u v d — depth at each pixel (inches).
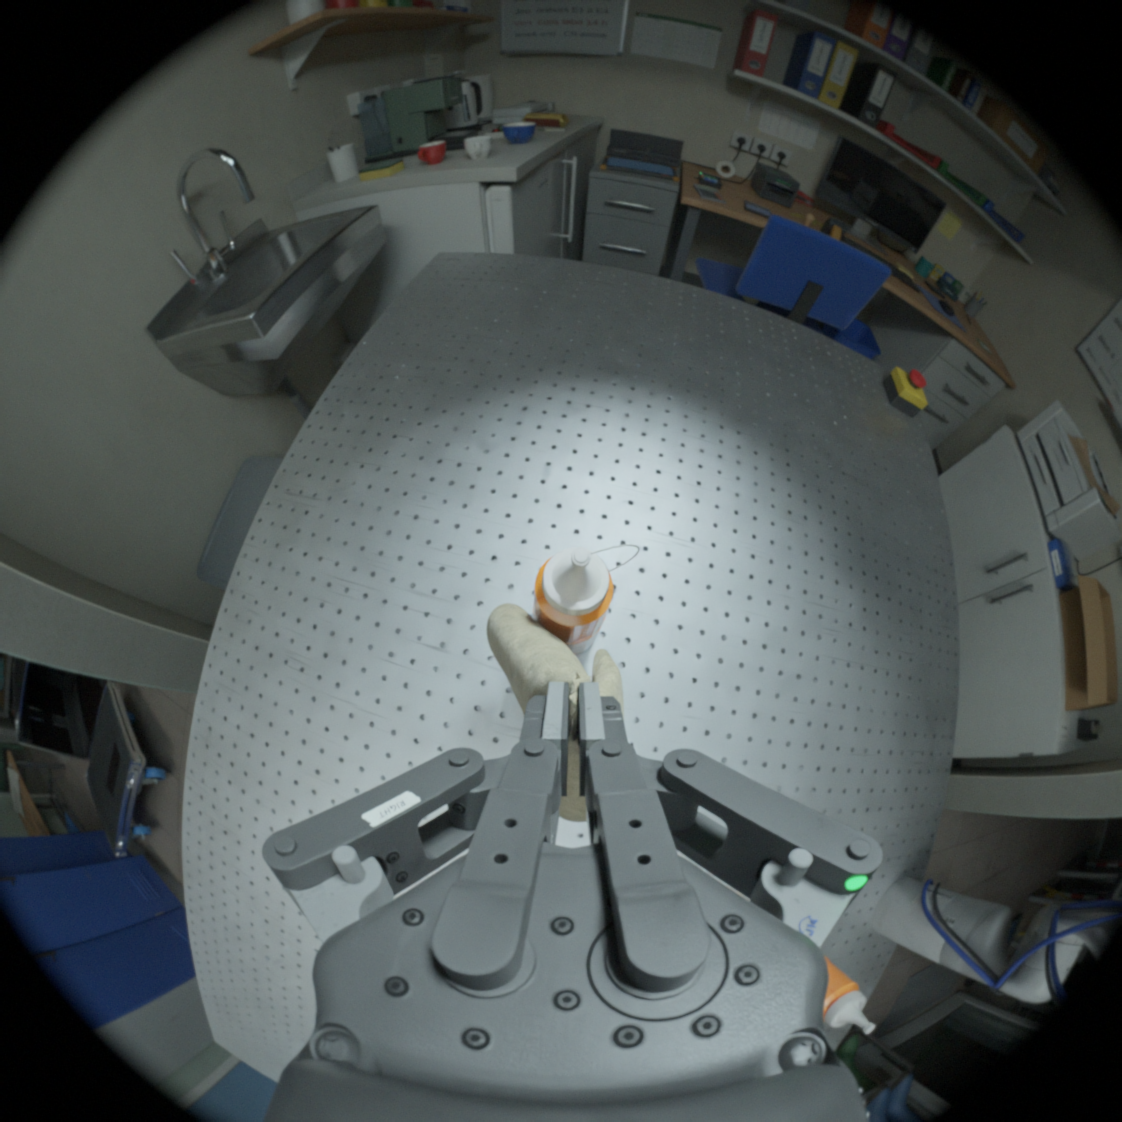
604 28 15.68
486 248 28.21
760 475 18.18
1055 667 16.70
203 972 7.51
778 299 33.07
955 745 28.63
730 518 17.33
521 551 16.42
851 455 19.18
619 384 19.49
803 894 1.98
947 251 31.12
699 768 3.36
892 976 26.40
